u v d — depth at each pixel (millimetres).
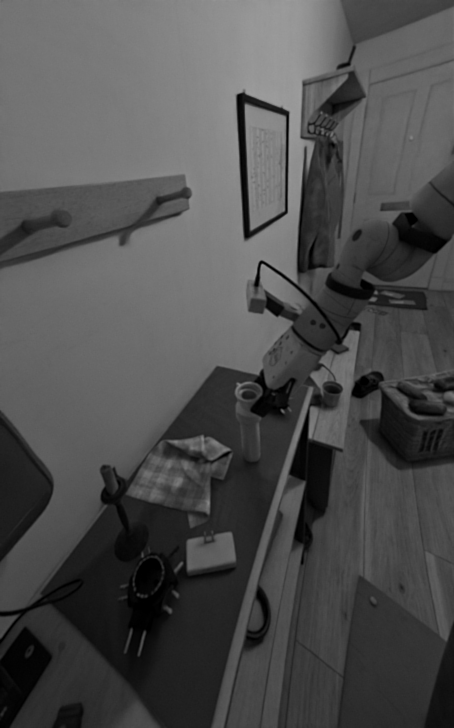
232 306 1086
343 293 436
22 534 336
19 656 431
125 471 666
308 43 1511
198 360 905
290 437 681
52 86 428
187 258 780
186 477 614
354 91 1861
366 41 2728
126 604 457
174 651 412
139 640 425
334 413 1273
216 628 424
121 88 531
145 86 580
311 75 1648
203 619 433
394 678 963
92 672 411
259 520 532
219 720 371
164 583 445
